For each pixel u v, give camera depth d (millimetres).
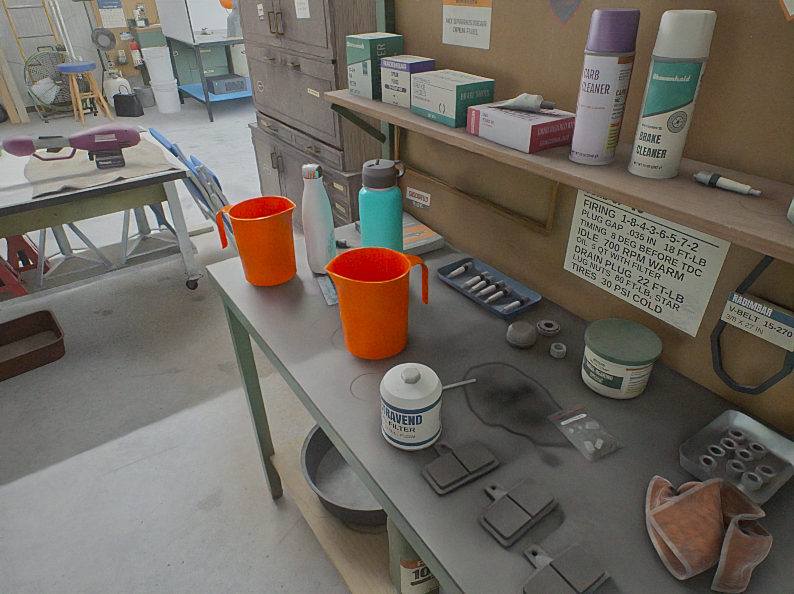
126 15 6994
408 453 791
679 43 642
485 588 617
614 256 960
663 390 890
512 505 694
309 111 2751
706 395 877
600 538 666
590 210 971
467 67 1117
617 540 663
